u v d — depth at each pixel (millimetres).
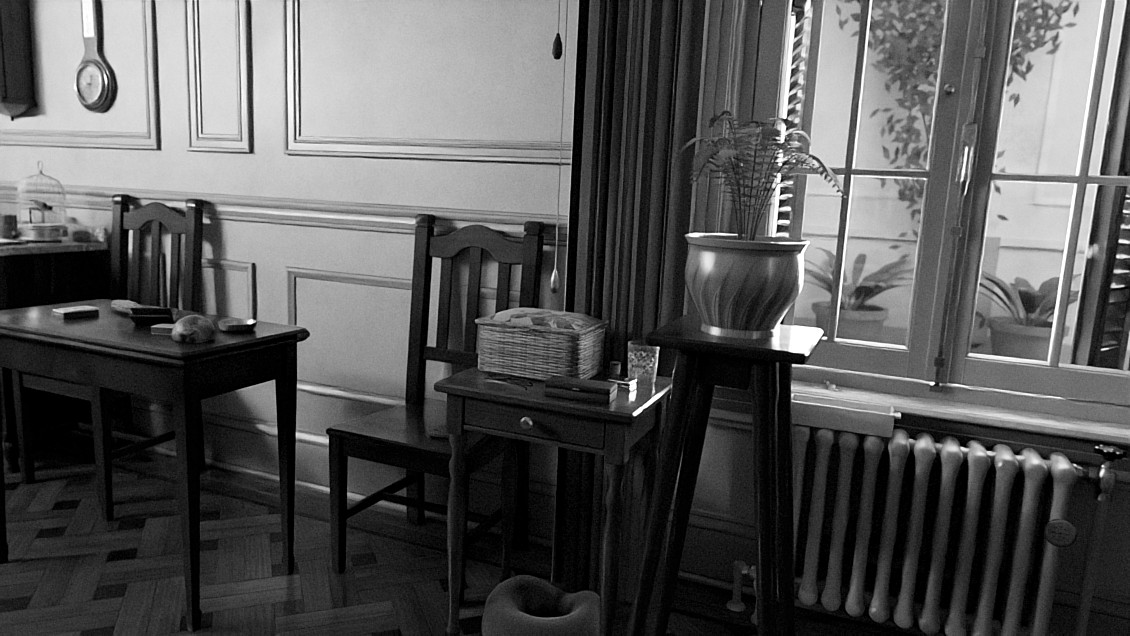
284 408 2227
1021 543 1888
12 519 2600
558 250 2462
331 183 2774
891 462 1982
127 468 3086
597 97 2036
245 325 2127
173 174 3068
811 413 2047
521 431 1807
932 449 1940
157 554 2410
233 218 2961
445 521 2736
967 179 1979
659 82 1973
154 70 3016
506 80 2454
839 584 2088
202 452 3095
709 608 2247
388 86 2627
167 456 3235
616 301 2095
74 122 3249
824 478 2055
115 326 2128
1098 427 1935
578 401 1745
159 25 2993
